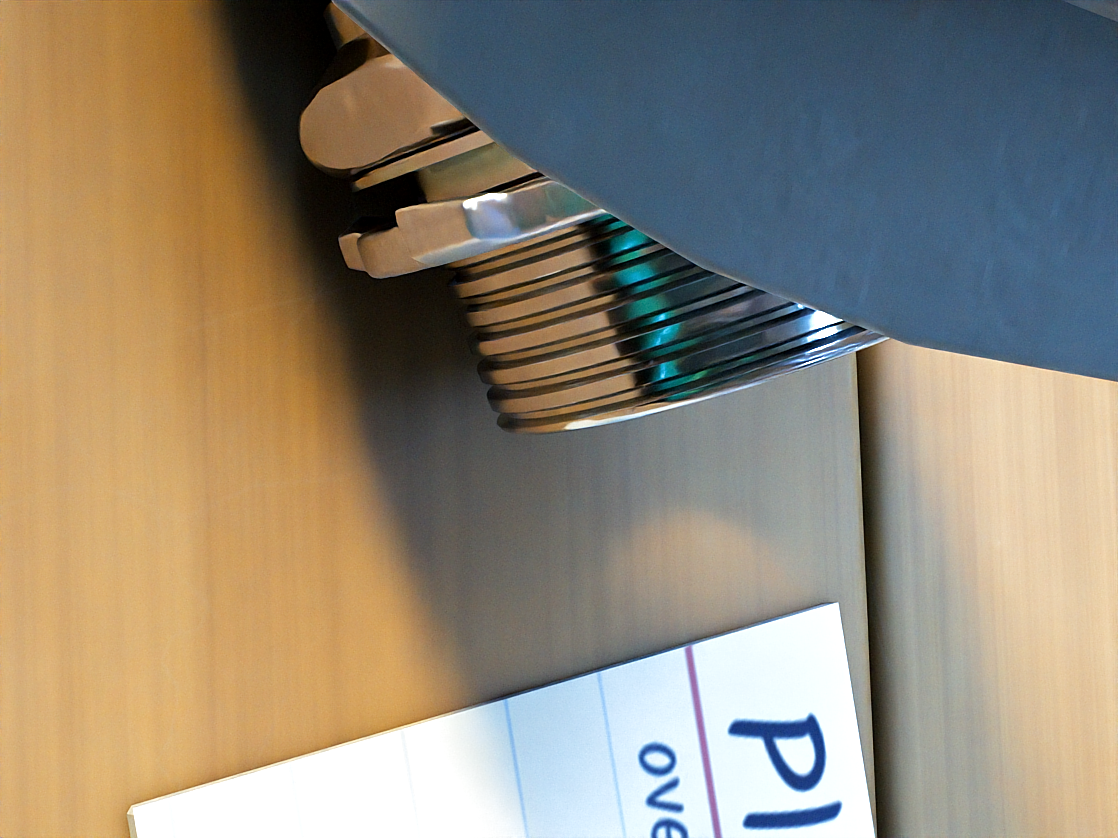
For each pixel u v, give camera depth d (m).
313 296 0.168
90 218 0.156
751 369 0.134
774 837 0.193
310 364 0.167
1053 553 0.222
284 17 0.168
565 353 0.141
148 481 0.158
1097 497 0.227
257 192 0.165
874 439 0.209
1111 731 0.226
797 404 0.200
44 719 0.152
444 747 0.171
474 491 0.176
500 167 0.138
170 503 0.159
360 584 0.169
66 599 0.153
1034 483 0.221
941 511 0.212
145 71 0.160
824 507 0.202
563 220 0.130
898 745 0.207
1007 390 0.219
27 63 0.154
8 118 0.153
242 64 0.165
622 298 0.137
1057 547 0.223
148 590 0.157
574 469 0.183
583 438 0.184
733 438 0.195
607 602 0.184
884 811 0.207
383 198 0.172
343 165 0.144
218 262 0.163
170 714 0.158
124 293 0.157
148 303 0.159
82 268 0.156
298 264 0.167
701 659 0.189
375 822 0.167
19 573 0.151
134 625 0.156
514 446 0.179
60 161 0.155
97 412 0.156
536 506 0.180
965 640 0.213
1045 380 0.223
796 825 0.195
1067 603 0.223
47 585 0.152
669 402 0.137
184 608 0.159
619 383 0.138
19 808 0.150
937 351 0.213
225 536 0.161
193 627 0.159
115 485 0.156
